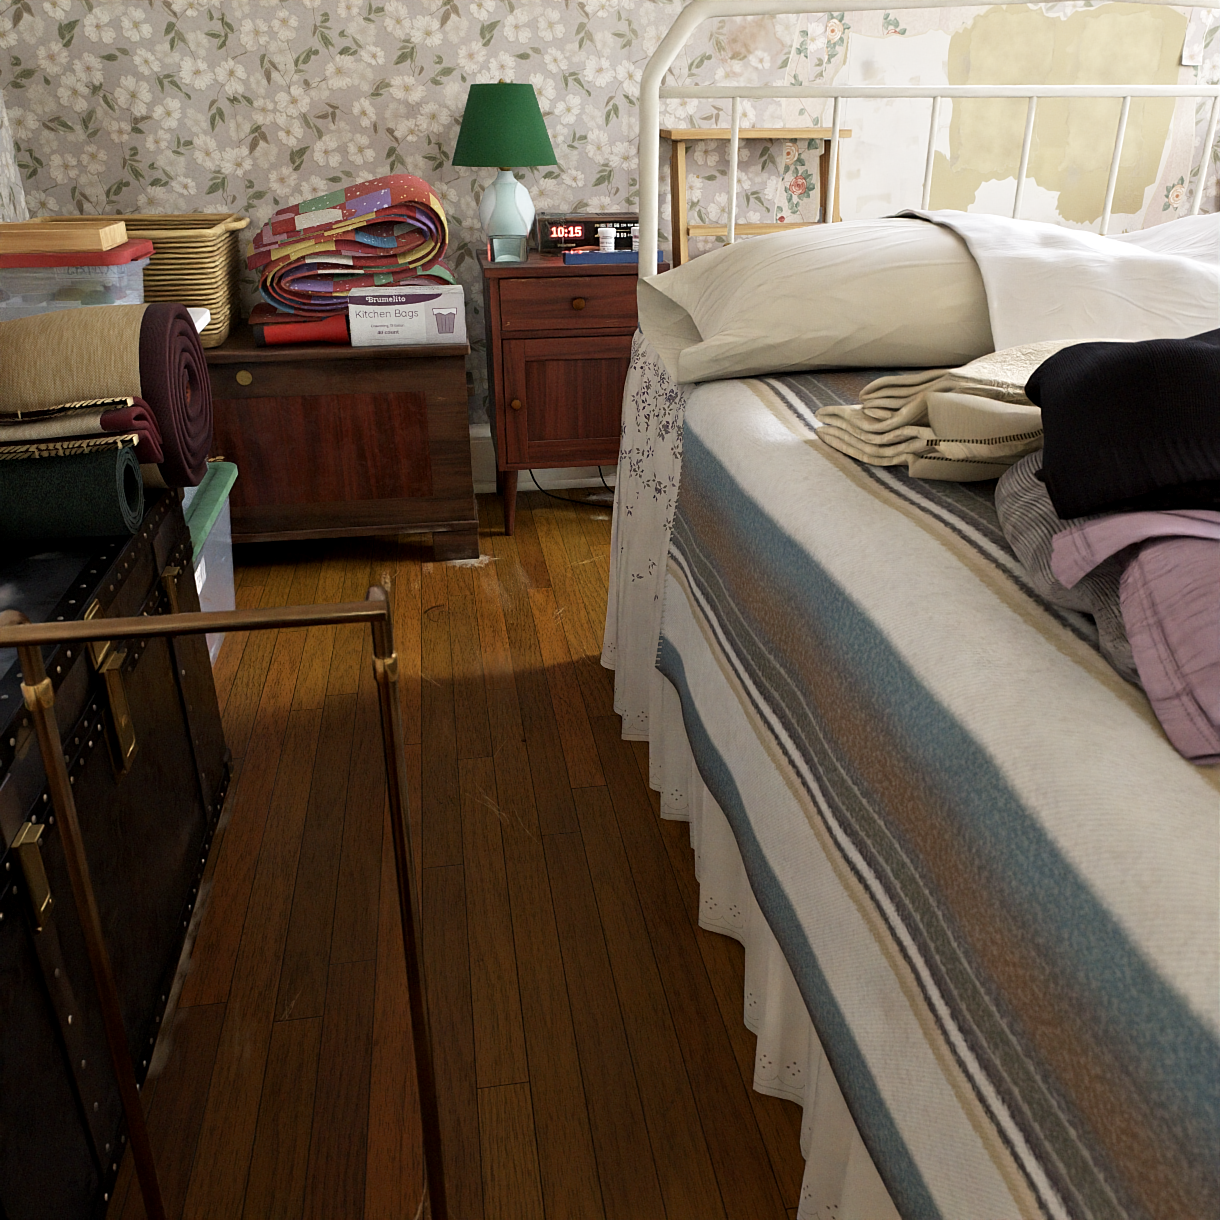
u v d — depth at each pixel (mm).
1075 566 620
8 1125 837
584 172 2690
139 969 1186
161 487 1397
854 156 2778
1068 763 567
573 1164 1074
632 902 1429
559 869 1491
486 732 1820
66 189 2523
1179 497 636
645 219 1775
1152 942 484
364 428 2356
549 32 2548
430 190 2380
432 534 2479
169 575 1377
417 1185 1054
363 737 1807
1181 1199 462
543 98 2605
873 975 786
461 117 2594
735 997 1275
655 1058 1194
